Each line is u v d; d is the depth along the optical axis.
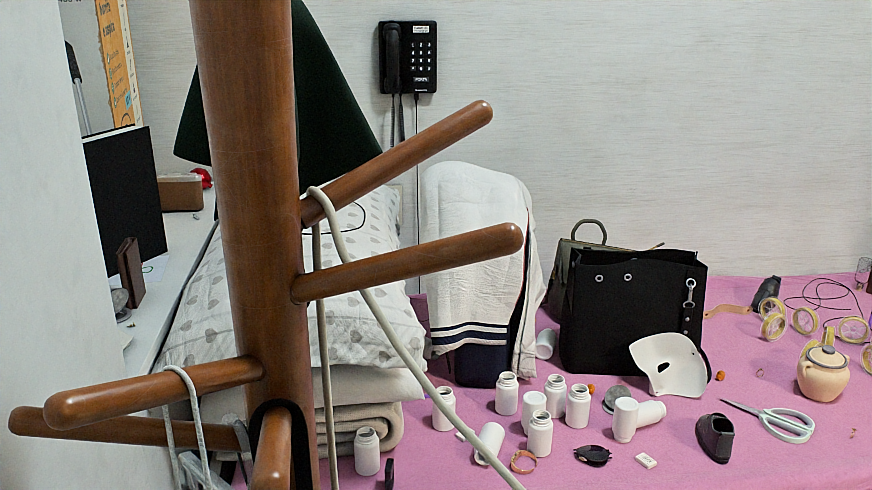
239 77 0.368
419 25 1.799
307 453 0.446
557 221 2.085
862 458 1.379
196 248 1.506
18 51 0.716
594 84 1.937
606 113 1.973
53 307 0.783
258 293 0.419
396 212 1.730
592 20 1.869
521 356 1.577
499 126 1.955
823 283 2.115
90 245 0.898
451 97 1.910
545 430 1.368
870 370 1.663
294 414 0.436
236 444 0.465
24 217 0.722
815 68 1.984
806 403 1.556
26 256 0.724
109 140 1.311
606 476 1.343
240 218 0.400
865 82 2.016
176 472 0.409
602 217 2.095
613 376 1.658
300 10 0.518
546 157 2.005
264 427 0.391
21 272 0.711
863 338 1.771
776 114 2.026
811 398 1.565
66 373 0.810
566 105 1.952
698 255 2.180
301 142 0.554
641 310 1.594
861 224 2.201
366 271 0.405
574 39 1.883
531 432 1.381
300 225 0.427
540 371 1.677
